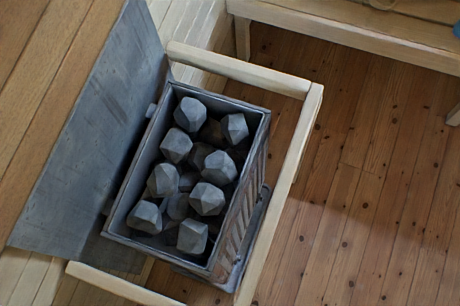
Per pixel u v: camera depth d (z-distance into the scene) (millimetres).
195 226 1003
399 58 1481
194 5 1265
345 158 1832
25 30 635
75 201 934
